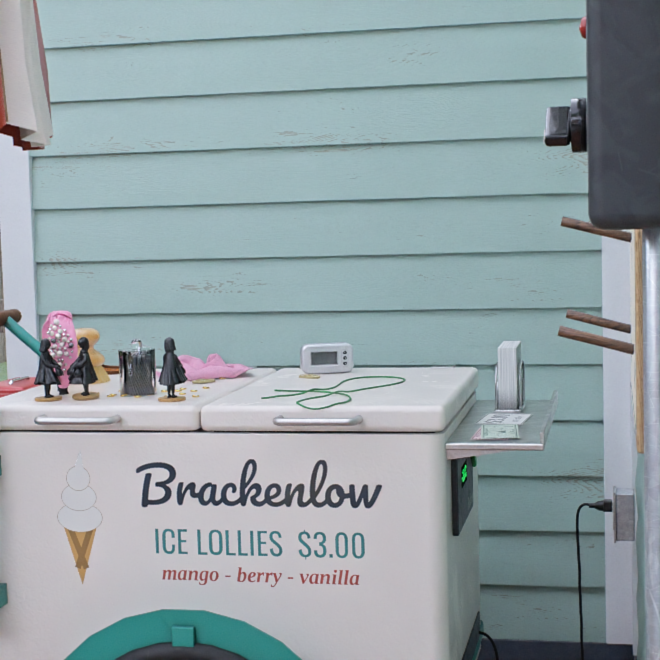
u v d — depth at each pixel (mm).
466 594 2655
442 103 3369
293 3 3422
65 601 2492
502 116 3338
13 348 3640
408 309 3422
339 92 3423
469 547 2718
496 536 3437
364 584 2374
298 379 2762
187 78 3491
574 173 3314
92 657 2405
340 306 3457
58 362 2569
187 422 2410
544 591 3425
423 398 2420
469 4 3330
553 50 3301
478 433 2432
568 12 3281
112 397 2556
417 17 3356
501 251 3362
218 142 3486
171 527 2438
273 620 2413
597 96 845
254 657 2343
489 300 3380
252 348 3518
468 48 3343
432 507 2338
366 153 3421
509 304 3369
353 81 3401
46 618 2503
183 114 3507
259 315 3515
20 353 3637
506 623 3443
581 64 3286
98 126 3554
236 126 3477
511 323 3382
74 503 2471
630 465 3334
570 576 3398
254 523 2405
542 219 3342
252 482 2399
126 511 2453
